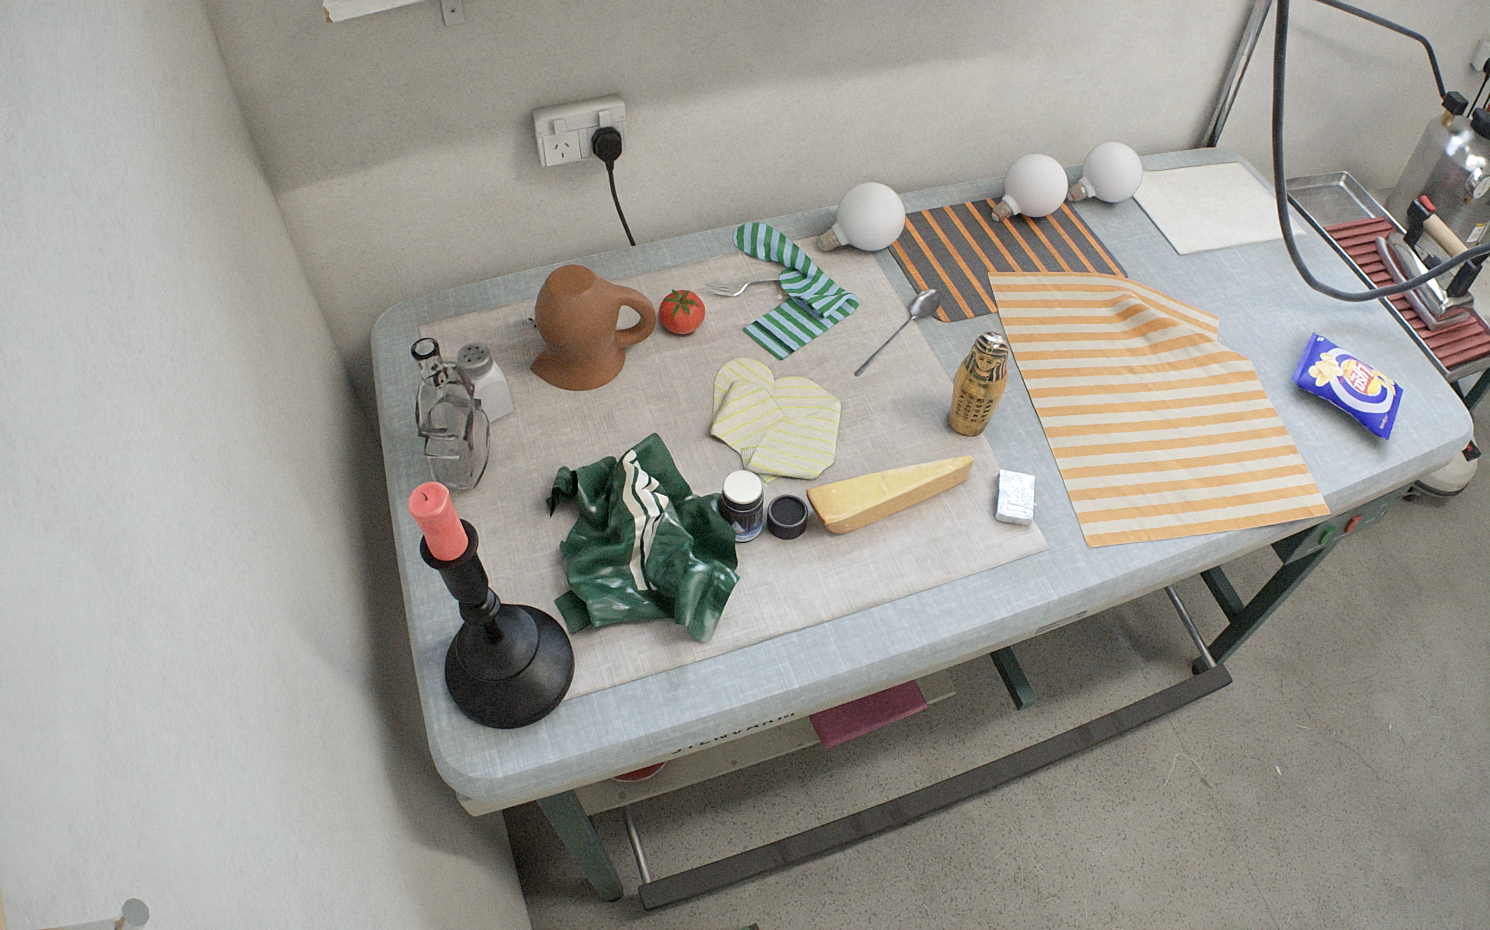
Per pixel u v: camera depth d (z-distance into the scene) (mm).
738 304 1229
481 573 755
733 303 1230
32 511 378
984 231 1339
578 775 884
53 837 316
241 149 942
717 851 1675
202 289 728
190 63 774
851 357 1182
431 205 1181
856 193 1239
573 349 1077
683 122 1221
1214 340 1204
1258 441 1131
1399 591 2044
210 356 718
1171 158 1493
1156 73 1421
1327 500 1089
